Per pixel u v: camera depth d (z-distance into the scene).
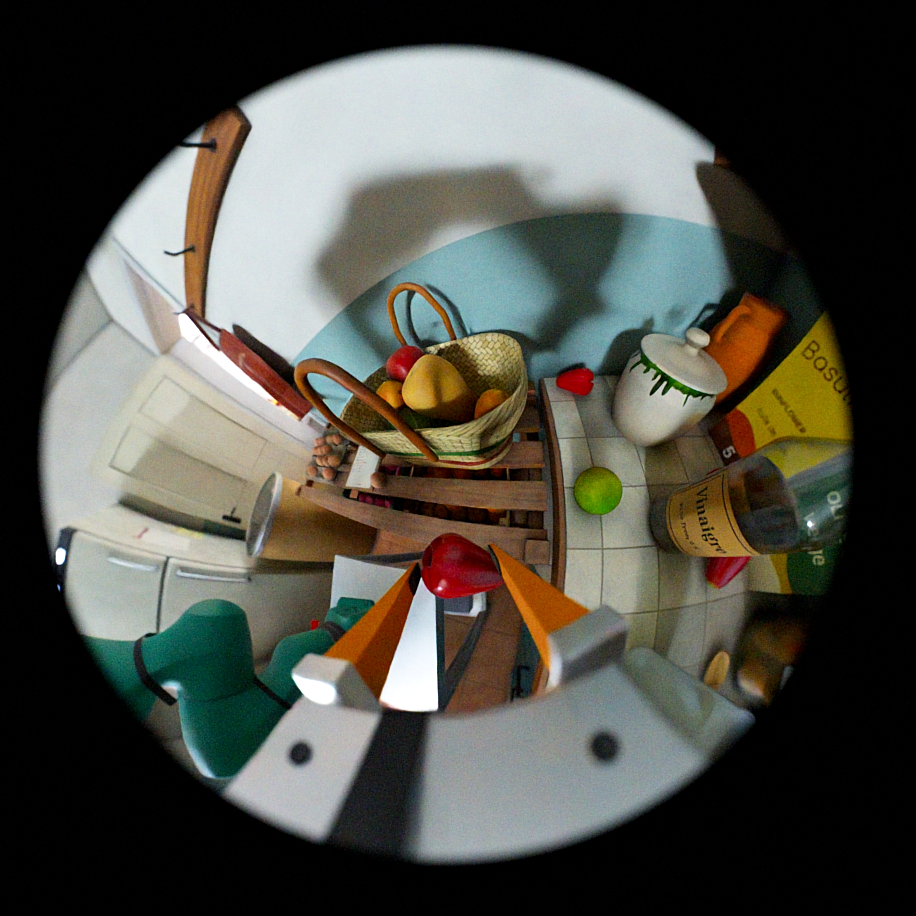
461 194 0.091
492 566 0.128
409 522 0.341
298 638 0.148
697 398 0.084
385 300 0.254
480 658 0.629
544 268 0.162
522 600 0.059
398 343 0.348
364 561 0.405
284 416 1.154
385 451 0.303
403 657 0.236
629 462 0.203
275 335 0.310
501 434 0.198
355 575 0.382
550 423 0.299
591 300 0.177
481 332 0.297
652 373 0.125
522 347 0.306
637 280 0.112
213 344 0.241
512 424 0.190
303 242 0.129
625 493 0.189
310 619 0.779
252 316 0.239
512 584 0.075
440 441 0.197
